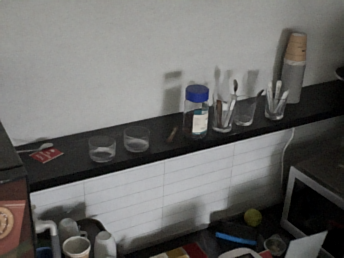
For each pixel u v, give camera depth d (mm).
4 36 1344
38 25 1377
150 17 1535
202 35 1657
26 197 936
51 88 1476
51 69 1451
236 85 1656
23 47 1382
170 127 1644
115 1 1457
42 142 1523
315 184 1846
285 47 1860
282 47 1853
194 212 1989
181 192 1907
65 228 1551
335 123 2185
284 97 1686
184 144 1550
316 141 2173
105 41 1497
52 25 1396
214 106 1620
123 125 1642
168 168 1823
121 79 1579
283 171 2150
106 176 1703
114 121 1634
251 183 2082
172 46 1619
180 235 2003
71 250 1518
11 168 942
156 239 1949
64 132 1561
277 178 2151
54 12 1383
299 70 1792
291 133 2070
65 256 1469
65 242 1490
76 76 1499
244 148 1972
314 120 1788
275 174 2133
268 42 1809
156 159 1509
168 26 1580
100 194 1723
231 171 1992
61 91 1496
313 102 1866
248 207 2139
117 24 1492
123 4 1473
